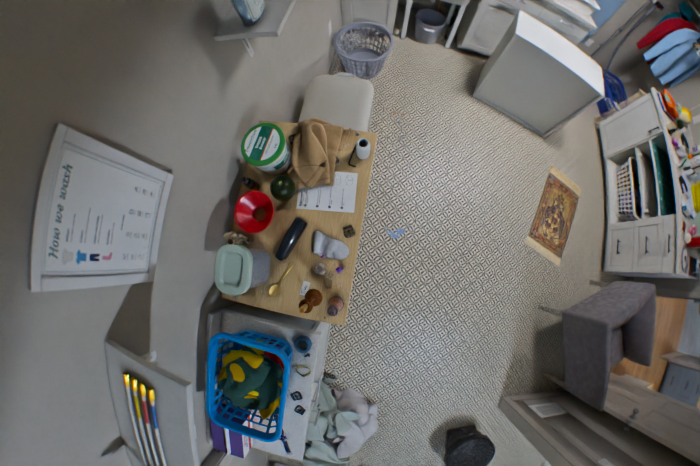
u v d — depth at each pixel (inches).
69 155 8.70
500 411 63.42
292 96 46.90
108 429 10.80
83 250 10.99
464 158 70.56
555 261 67.52
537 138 71.23
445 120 71.68
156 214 18.51
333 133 33.10
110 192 12.99
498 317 66.37
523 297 66.77
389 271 67.88
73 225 9.96
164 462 11.62
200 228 26.66
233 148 30.61
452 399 64.25
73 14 4.49
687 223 32.30
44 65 4.44
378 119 71.76
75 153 9.16
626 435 27.57
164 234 20.57
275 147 28.08
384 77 73.15
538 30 42.95
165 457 12.01
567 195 69.35
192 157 22.80
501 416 63.22
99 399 11.00
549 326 65.76
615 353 45.56
